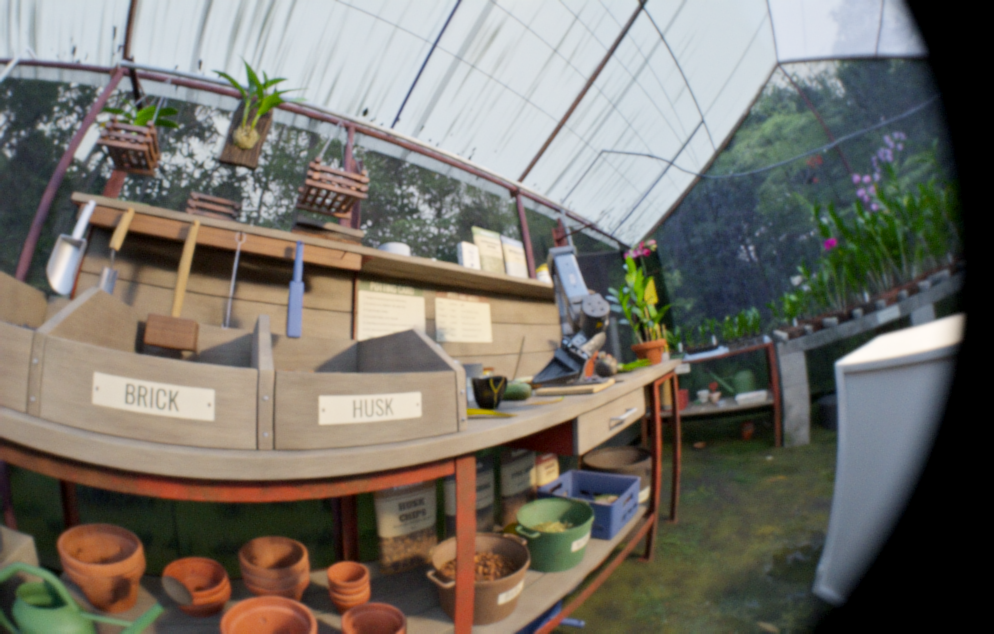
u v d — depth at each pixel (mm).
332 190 722
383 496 741
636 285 1203
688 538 630
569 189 2193
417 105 1487
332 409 353
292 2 980
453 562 567
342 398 364
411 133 1603
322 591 520
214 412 281
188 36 935
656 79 1562
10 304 294
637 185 2347
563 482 1014
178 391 267
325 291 997
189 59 1010
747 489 708
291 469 282
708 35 1284
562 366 575
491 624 383
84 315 288
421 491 797
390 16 1127
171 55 963
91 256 623
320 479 318
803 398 813
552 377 555
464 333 1229
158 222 630
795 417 823
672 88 1626
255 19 986
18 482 308
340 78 1295
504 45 1313
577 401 584
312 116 1332
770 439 1013
